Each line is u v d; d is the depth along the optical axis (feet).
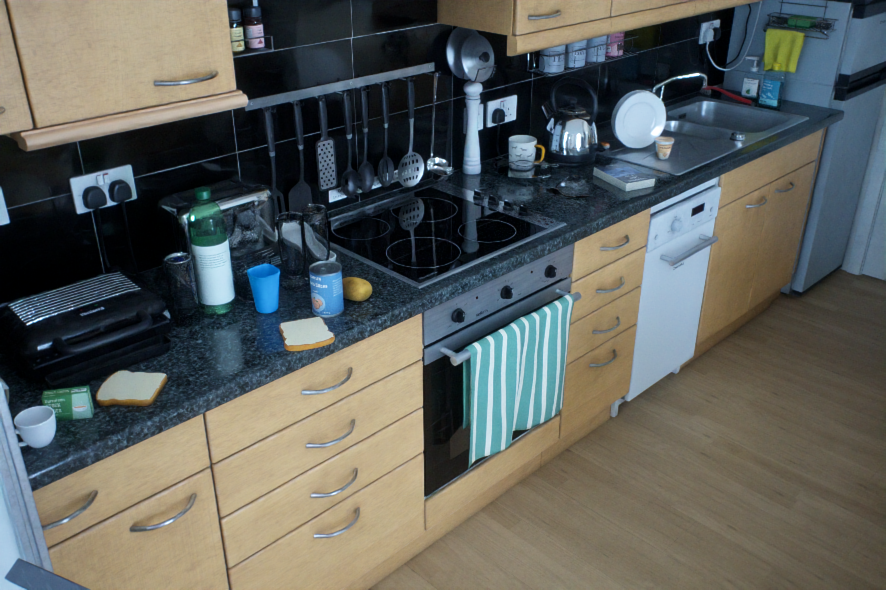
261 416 5.879
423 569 8.061
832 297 13.101
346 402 6.451
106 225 6.645
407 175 8.607
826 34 11.117
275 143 7.518
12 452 3.700
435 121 8.844
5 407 3.609
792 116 11.278
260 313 6.376
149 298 5.846
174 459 5.466
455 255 7.287
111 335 5.496
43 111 5.038
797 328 12.231
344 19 7.609
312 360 5.960
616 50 10.251
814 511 8.803
